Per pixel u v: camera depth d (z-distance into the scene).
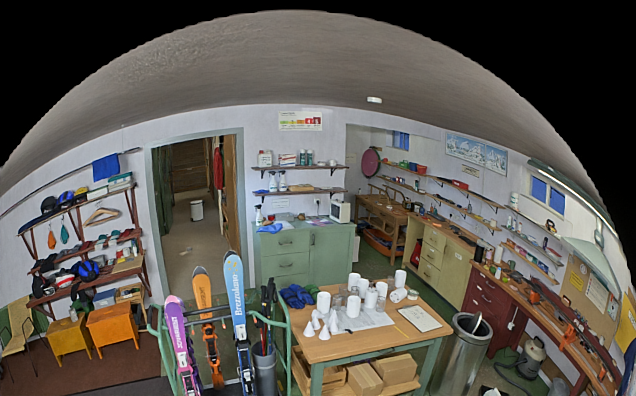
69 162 2.281
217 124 2.707
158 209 5.564
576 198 1.602
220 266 4.673
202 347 3.261
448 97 0.918
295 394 2.795
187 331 2.125
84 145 2.235
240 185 3.267
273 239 3.375
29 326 3.175
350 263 3.834
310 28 0.332
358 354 2.139
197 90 1.216
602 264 1.414
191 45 0.376
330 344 2.067
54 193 2.437
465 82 0.511
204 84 1.066
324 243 3.582
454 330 2.277
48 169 2.170
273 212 3.596
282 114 2.815
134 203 2.965
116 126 1.903
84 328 2.995
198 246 5.341
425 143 3.716
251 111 2.704
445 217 3.968
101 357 3.112
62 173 2.326
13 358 3.118
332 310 2.358
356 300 2.283
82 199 2.623
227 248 5.205
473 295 3.196
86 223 2.682
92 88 0.404
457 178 3.429
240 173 3.174
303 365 2.777
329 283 3.940
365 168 5.324
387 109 2.377
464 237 3.374
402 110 2.178
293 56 0.654
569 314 2.222
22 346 2.601
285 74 1.009
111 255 3.258
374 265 4.725
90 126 1.239
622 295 1.310
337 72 0.909
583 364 1.767
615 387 1.516
